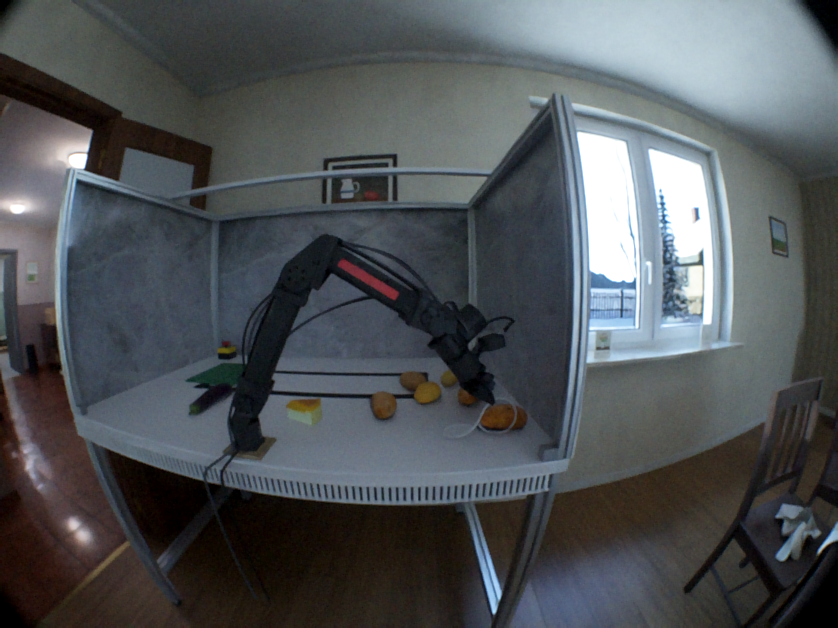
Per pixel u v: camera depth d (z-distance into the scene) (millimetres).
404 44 1254
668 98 1252
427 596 882
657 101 1293
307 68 1357
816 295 1172
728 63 645
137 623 375
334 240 531
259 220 1367
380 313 1401
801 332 1338
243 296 1392
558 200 570
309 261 527
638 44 898
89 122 704
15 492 471
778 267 1324
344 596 868
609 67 1179
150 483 981
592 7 767
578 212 480
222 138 1424
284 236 1374
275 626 649
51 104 430
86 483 1045
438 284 1393
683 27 615
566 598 749
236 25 911
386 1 924
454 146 1394
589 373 1450
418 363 1313
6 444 791
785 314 1346
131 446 474
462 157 1397
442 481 484
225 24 879
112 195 674
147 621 416
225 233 1369
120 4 422
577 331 489
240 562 955
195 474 476
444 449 593
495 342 632
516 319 860
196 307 1239
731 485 975
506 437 627
